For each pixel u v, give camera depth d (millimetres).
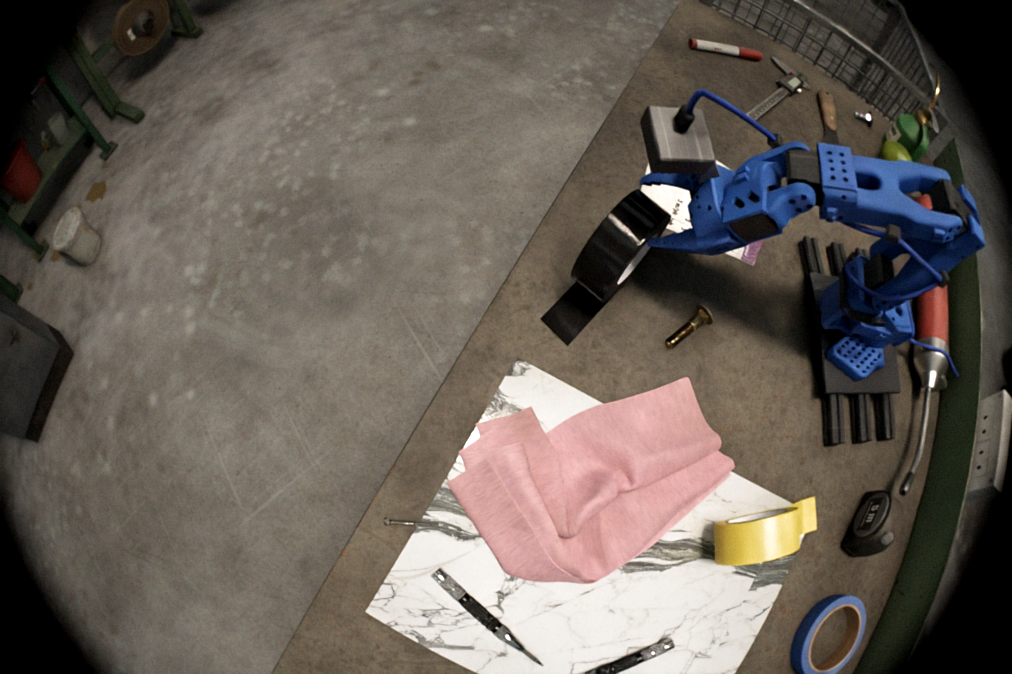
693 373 451
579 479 408
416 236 1465
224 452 1231
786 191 282
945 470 365
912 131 503
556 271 485
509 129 1615
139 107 1754
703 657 352
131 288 1406
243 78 1758
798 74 616
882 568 368
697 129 289
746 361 455
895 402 437
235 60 1814
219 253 1449
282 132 1625
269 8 1973
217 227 1484
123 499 1153
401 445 1257
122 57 1935
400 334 1360
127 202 1541
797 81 598
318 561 1141
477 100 1665
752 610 366
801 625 352
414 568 387
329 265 1431
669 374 450
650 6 1951
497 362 453
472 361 453
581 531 394
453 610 374
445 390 444
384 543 396
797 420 433
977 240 202
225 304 1386
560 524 379
